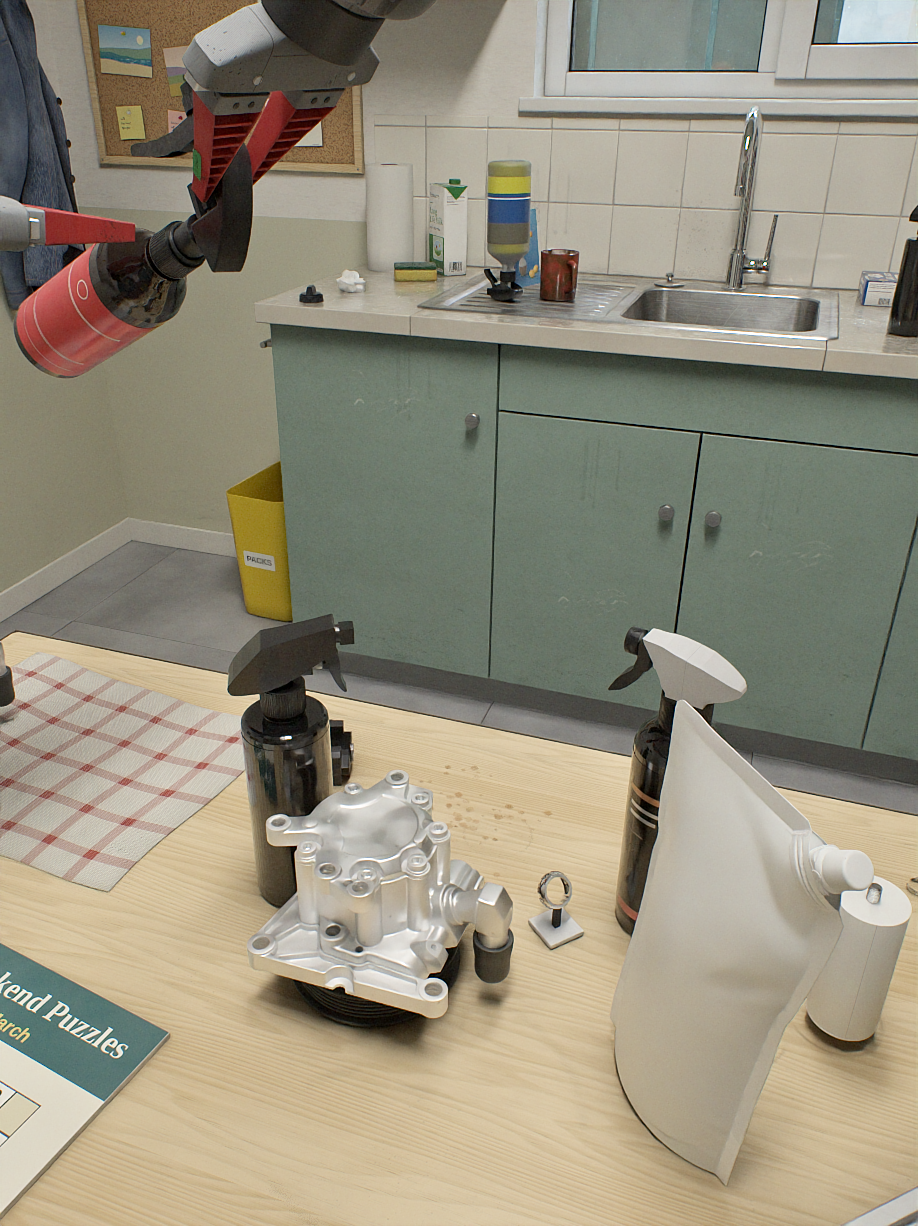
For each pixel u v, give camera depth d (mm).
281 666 675
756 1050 512
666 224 2241
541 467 1982
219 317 2729
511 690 2329
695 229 2226
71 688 1029
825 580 1891
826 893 433
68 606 2773
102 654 1094
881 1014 675
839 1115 609
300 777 699
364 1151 585
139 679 1049
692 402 1826
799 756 2152
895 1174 576
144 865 798
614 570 2029
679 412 1842
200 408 2881
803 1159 583
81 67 2544
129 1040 646
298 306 1963
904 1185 570
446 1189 565
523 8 2151
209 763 917
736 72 2170
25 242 528
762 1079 515
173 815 851
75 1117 598
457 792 884
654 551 1981
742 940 483
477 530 2094
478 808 865
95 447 2952
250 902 763
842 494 1809
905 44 2012
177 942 726
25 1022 658
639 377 1838
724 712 2090
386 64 2295
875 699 1964
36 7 2474
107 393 2964
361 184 2437
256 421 2838
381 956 629
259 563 2631
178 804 864
